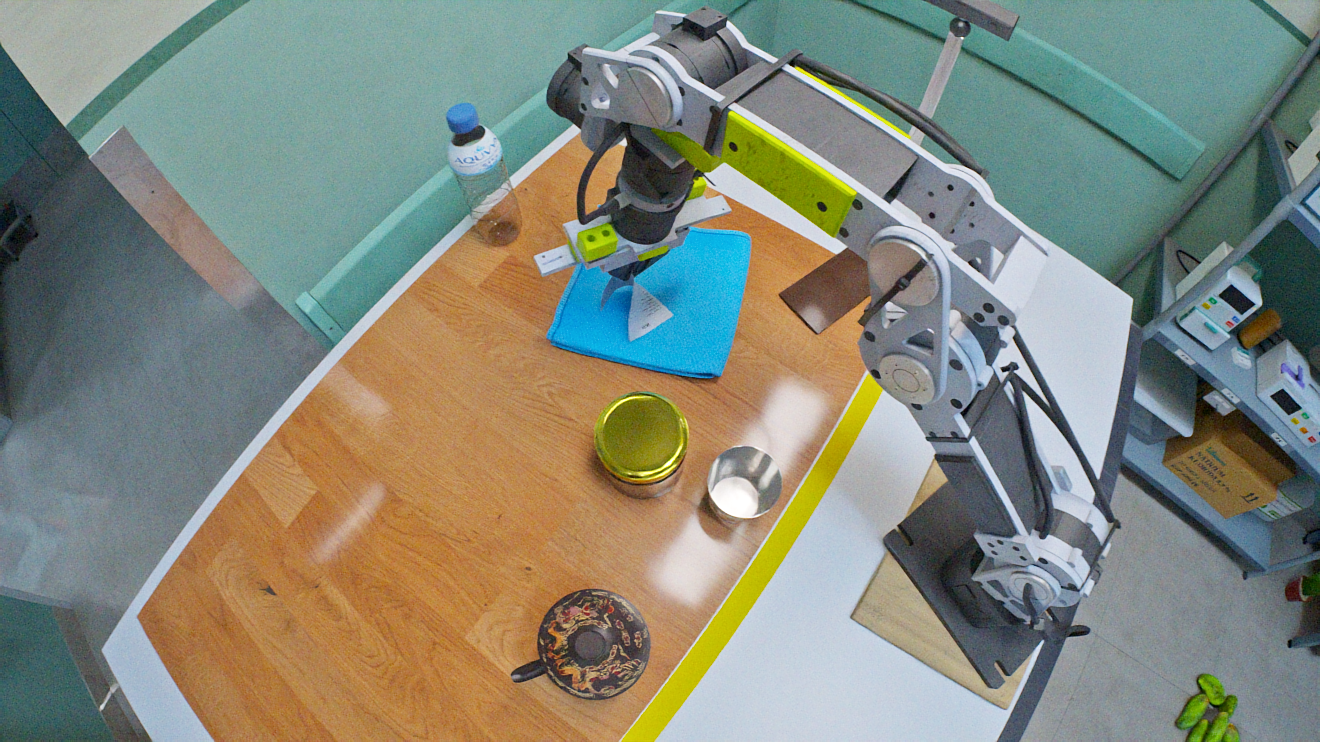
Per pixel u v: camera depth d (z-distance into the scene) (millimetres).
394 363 632
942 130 312
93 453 1430
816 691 463
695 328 626
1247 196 837
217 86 421
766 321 648
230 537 529
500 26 704
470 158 563
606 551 531
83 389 1556
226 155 474
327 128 572
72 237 1989
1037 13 955
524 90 828
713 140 308
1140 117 932
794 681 469
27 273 1904
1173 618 1122
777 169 287
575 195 747
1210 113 797
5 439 1441
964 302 257
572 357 631
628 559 527
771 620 498
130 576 1238
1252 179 802
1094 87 971
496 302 668
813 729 446
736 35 312
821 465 569
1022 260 253
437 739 441
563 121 924
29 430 1466
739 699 463
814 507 548
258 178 525
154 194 417
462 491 560
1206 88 767
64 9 240
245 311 598
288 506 549
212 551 519
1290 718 849
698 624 496
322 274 688
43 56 245
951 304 297
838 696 459
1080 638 1143
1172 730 960
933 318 272
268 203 555
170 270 1810
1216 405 913
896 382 329
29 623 917
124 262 1858
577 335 620
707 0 1061
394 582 514
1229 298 794
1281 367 782
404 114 661
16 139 1860
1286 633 1003
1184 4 682
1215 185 895
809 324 637
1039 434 574
